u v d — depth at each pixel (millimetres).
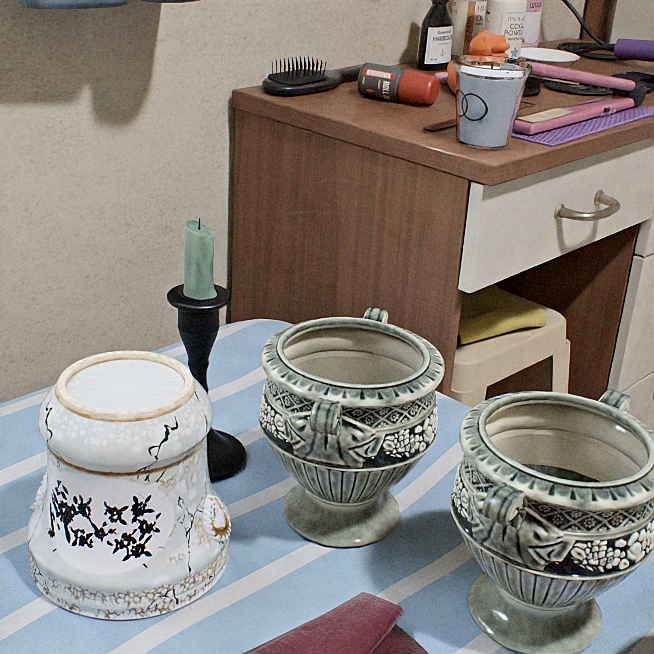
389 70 1333
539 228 1246
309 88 1354
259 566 867
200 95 1344
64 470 776
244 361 1185
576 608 805
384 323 922
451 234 1172
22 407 1049
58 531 799
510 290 1690
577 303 1605
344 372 960
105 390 795
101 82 1227
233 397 1126
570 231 1308
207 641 783
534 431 839
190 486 802
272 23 1393
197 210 1409
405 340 907
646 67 1691
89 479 767
